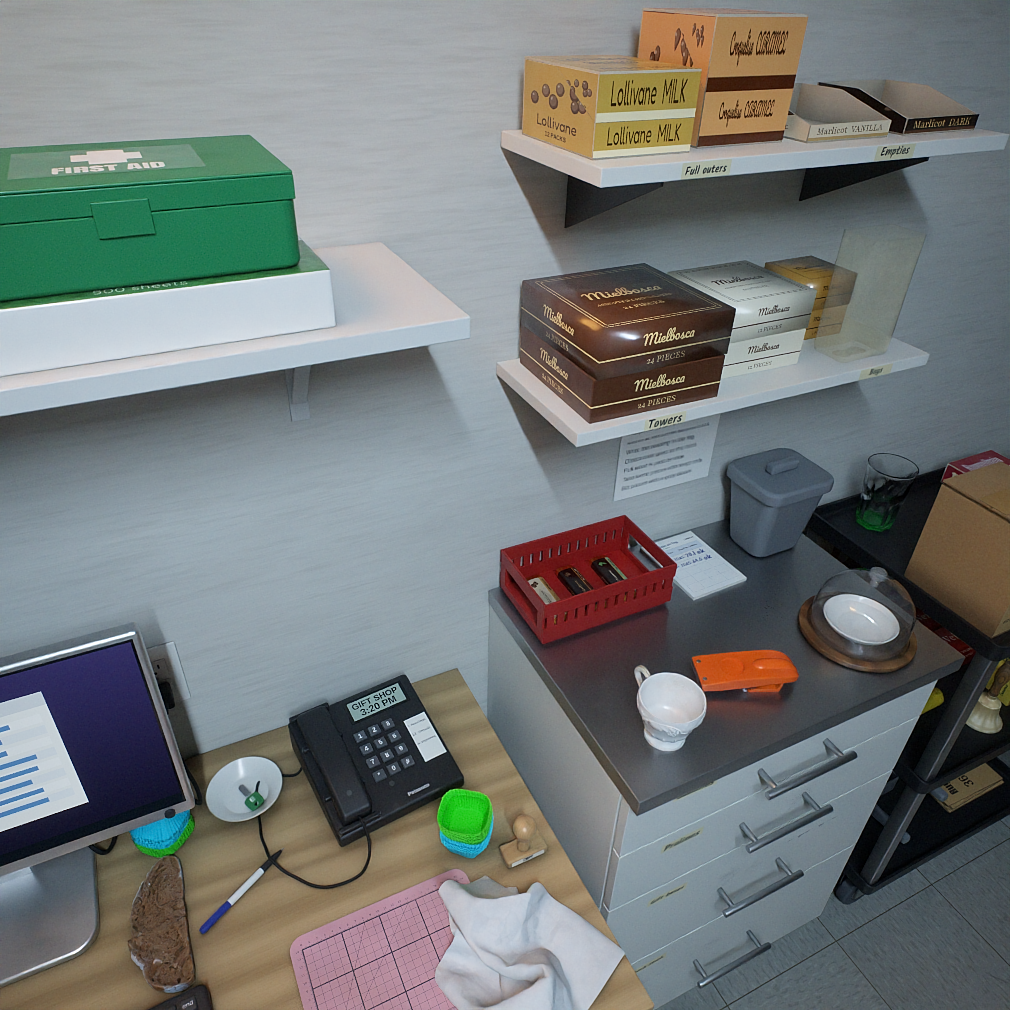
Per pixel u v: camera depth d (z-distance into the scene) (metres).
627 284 0.988
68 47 0.691
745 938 1.514
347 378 0.982
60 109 0.712
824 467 1.540
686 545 1.396
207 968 0.947
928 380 1.539
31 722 0.831
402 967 0.950
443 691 1.318
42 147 0.664
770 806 1.214
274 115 0.791
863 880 1.627
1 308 0.566
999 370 1.633
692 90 0.773
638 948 1.287
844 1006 1.605
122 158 0.632
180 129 0.761
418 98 0.843
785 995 1.620
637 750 1.033
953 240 1.351
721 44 0.777
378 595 1.199
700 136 0.822
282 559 1.085
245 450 0.973
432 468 1.116
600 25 0.888
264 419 0.962
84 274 0.586
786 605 1.278
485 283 0.997
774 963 1.672
